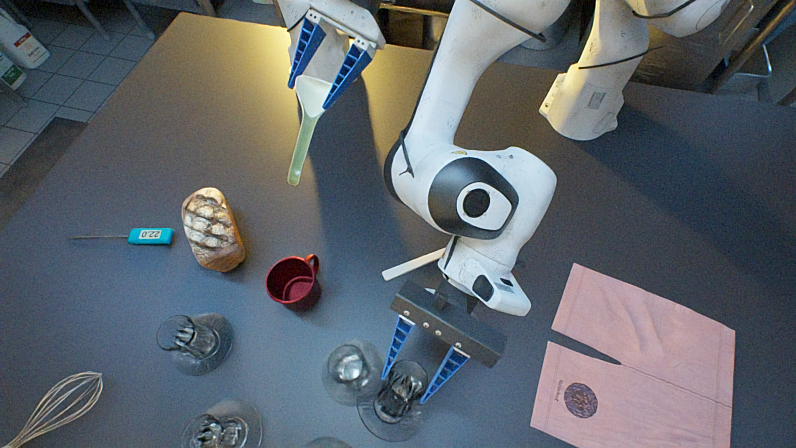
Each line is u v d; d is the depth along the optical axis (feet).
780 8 3.947
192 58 3.428
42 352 2.266
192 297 2.409
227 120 3.084
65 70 6.811
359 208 2.692
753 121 3.012
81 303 2.400
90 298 2.414
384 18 6.432
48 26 7.383
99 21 7.434
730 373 2.158
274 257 2.528
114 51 7.027
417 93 3.196
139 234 2.552
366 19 1.741
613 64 2.373
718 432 2.025
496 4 1.159
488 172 1.280
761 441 2.011
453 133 1.624
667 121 3.023
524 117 3.060
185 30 3.608
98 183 2.817
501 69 3.315
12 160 5.900
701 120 3.023
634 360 2.192
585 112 2.755
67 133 6.067
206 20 3.672
